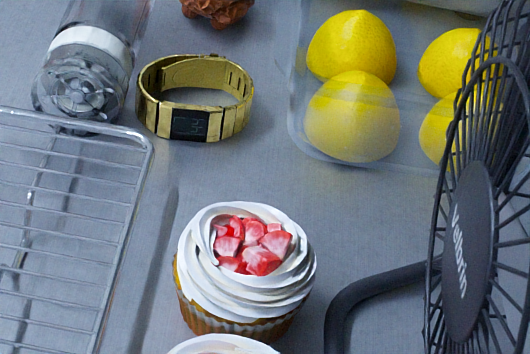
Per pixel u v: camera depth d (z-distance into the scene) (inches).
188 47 25.23
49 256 18.36
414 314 19.86
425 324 15.89
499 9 14.13
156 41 25.24
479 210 13.03
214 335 16.76
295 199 21.79
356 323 19.51
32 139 22.06
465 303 13.19
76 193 19.54
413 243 21.29
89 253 19.90
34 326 18.42
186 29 25.78
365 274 20.47
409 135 23.87
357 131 22.24
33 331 18.34
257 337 18.24
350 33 24.08
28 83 23.43
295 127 23.52
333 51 24.19
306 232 21.12
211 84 23.94
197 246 18.23
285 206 21.59
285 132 23.35
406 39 26.77
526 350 16.39
